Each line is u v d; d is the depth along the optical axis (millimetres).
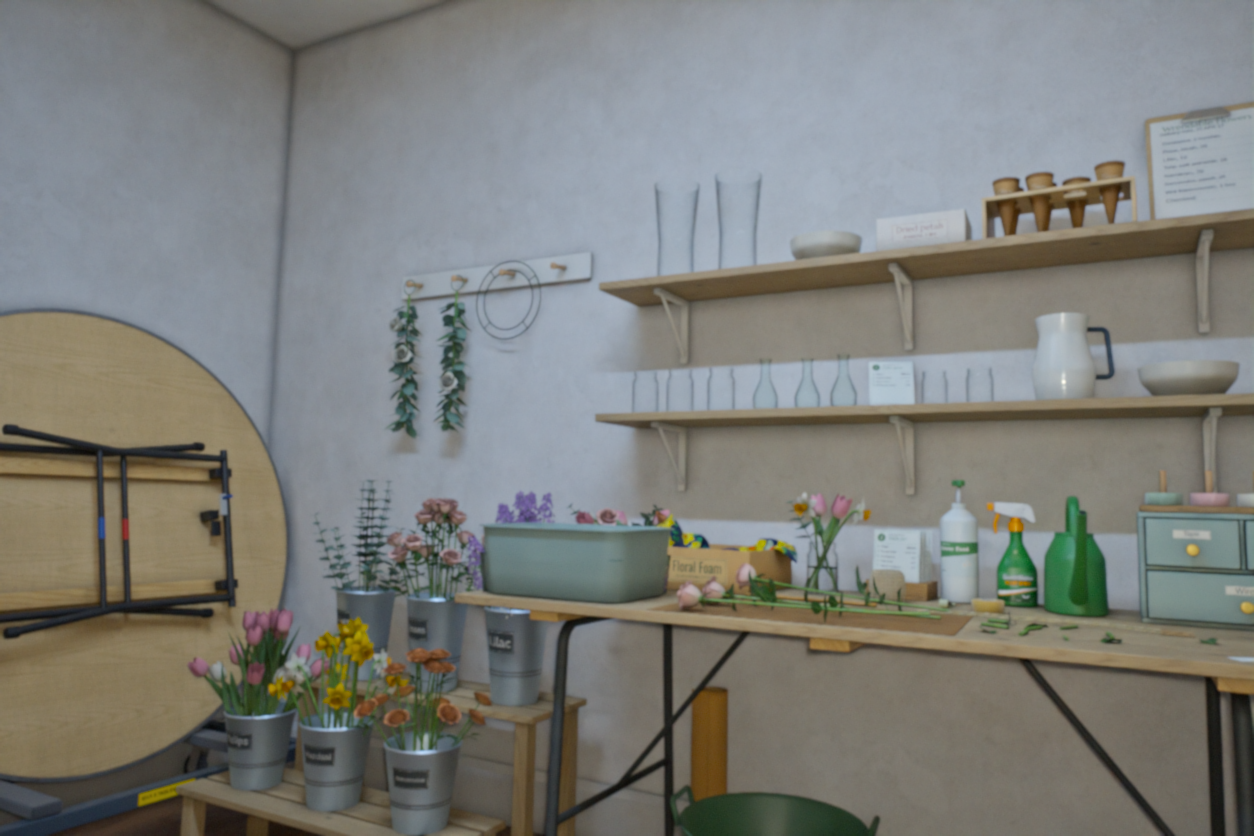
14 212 2587
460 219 2989
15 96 2599
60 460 2552
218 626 2893
